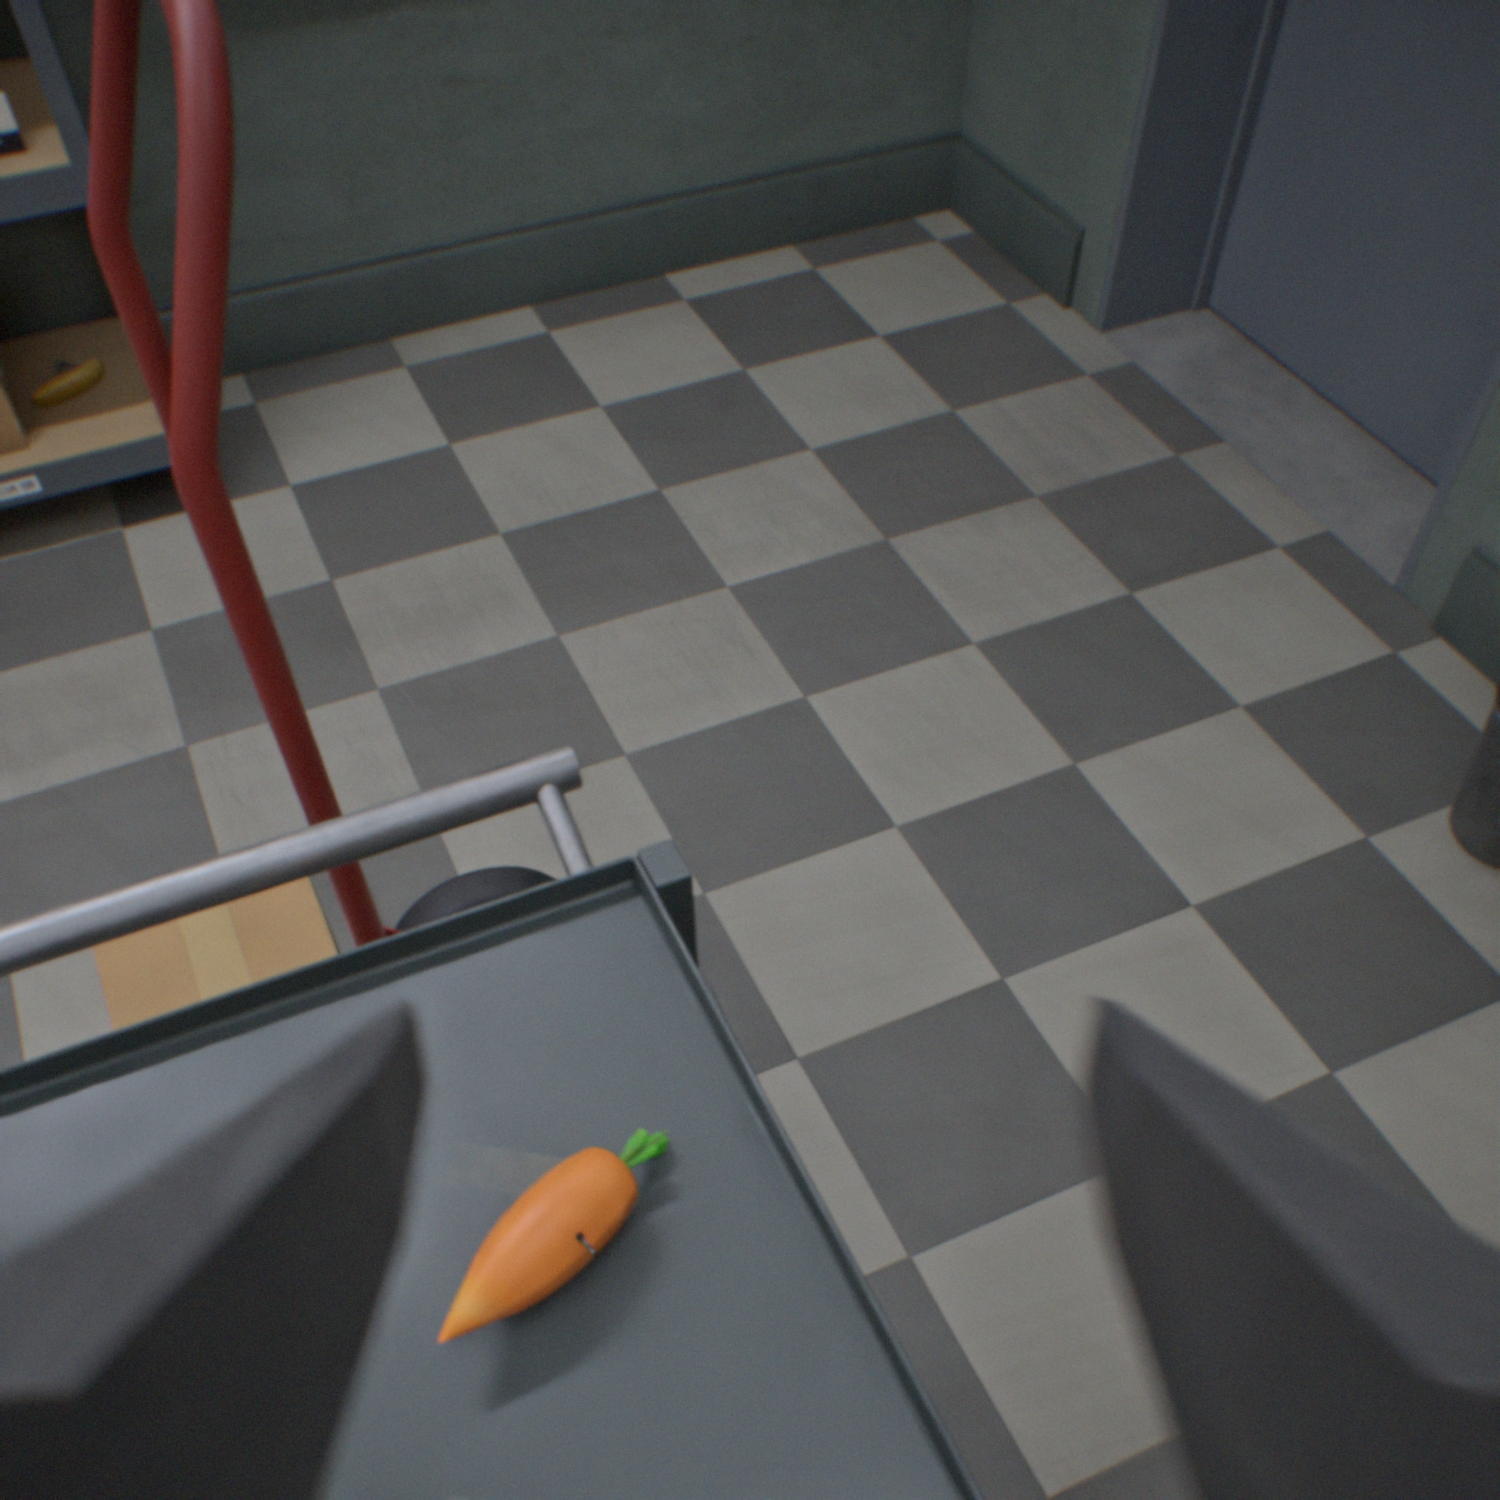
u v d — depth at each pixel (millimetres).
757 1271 611
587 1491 555
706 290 2864
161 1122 658
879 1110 1694
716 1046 681
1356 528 2370
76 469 2272
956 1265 1572
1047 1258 1576
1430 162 2216
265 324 2640
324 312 2669
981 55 2791
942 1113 1690
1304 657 2175
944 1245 1587
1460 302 2256
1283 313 2618
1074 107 2588
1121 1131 115
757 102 2730
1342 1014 1772
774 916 1875
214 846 1960
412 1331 595
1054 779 2022
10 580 2321
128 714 2123
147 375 963
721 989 1803
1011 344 2729
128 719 2116
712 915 1877
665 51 2587
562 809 740
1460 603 2140
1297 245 2529
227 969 1315
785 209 2905
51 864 1944
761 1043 1753
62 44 2198
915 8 2719
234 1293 91
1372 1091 1703
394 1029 118
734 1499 553
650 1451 564
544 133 2608
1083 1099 128
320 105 2417
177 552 2360
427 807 725
